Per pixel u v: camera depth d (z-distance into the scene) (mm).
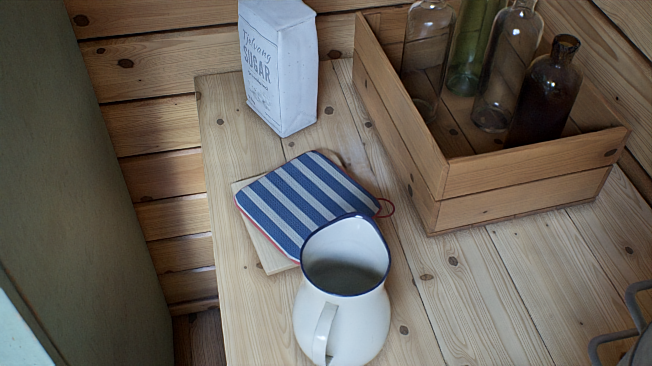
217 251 828
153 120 1167
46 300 643
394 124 893
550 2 1100
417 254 829
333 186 878
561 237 852
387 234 851
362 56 982
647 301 783
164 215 1370
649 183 920
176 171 1278
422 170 812
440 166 747
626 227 866
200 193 1357
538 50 952
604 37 965
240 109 1029
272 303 774
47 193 705
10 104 625
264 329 748
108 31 1011
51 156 744
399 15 990
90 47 1026
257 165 940
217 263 814
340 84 1080
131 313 1097
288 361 720
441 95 1047
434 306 774
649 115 891
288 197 862
